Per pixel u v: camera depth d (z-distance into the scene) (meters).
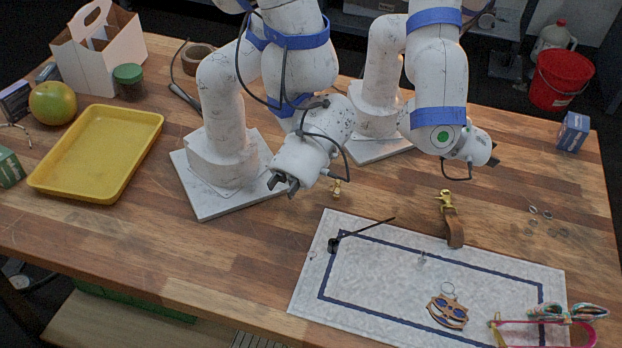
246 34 0.862
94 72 1.147
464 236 0.960
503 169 1.100
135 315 1.466
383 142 1.120
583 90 2.805
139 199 0.978
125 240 0.907
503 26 2.671
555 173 1.101
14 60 2.690
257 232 0.937
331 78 0.679
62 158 1.037
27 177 1.002
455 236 0.918
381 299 0.847
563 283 0.892
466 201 1.025
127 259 0.879
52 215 0.938
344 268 0.887
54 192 0.954
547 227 0.988
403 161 1.100
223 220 0.953
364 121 1.092
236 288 0.850
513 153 1.140
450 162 1.106
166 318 1.465
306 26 0.638
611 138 2.513
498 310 0.846
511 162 1.118
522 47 3.104
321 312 0.824
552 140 1.182
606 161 2.386
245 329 0.827
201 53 1.319
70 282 1.759
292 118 0.744
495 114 1.241
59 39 1.144
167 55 1.342
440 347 0.792
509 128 1.205
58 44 1.144
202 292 0.841
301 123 0.678
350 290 0.856
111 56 1.144
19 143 1.069
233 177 0.965
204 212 0.946
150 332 1.432
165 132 1.122
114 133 1.106
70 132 1.058
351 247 0.921
